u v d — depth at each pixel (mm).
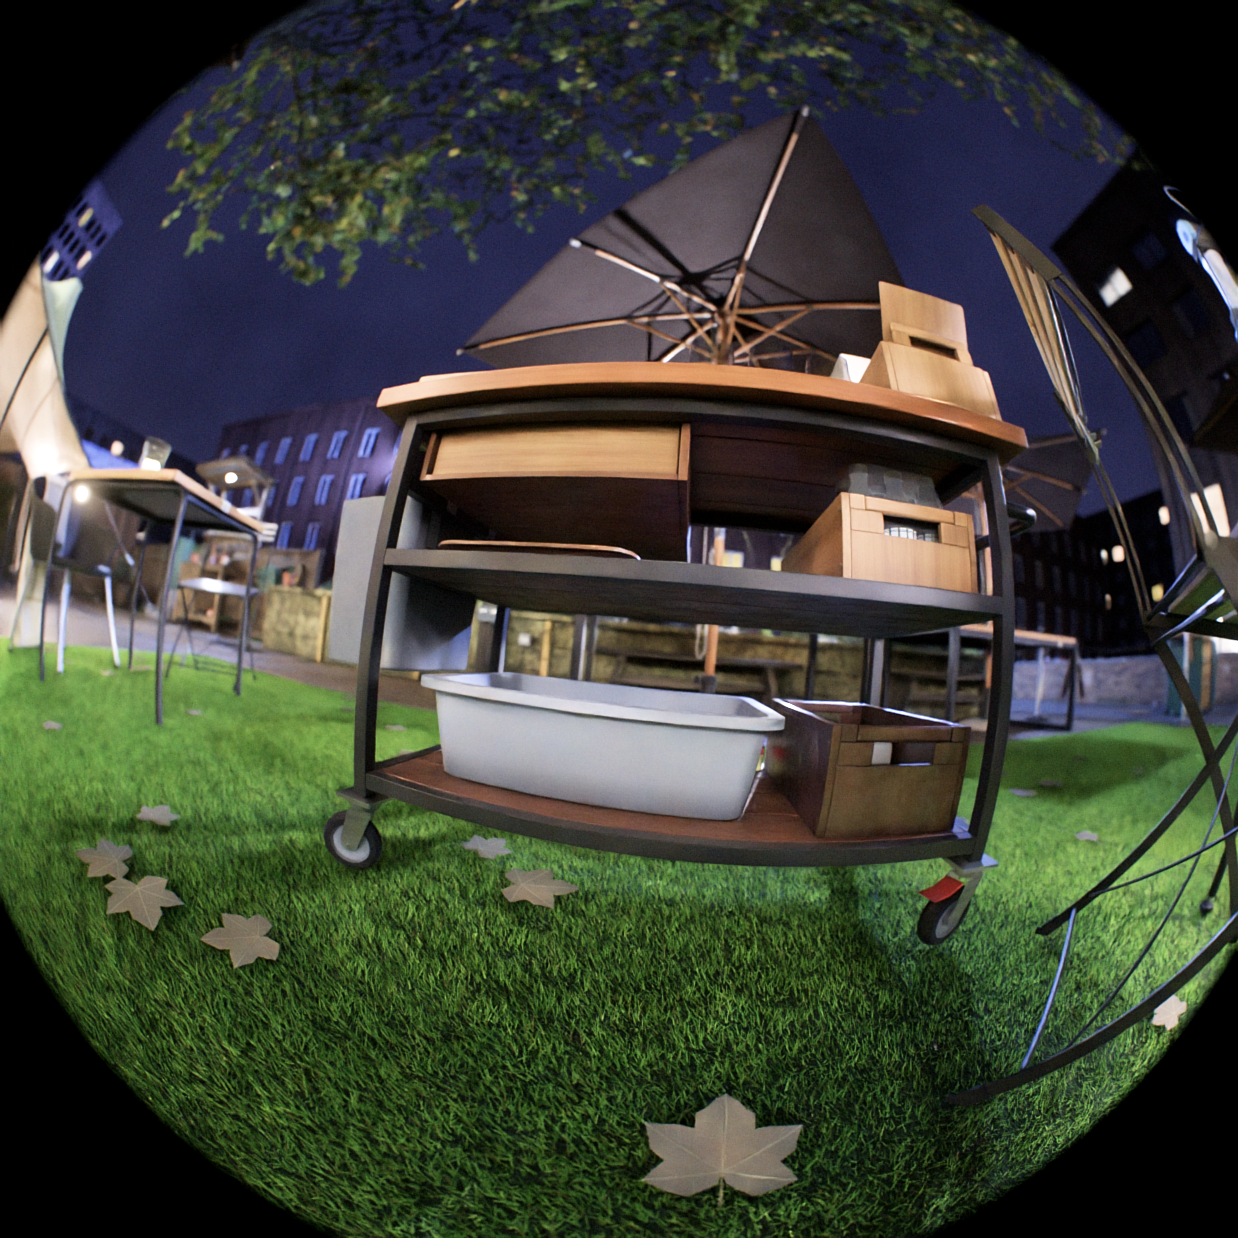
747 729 499
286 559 4201
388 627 635
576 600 744
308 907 367
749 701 764
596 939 458
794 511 859
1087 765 1110
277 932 290
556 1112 174
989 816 391
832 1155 98
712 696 855
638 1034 291
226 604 4129
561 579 537
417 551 534
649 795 537
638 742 539
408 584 656
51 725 266
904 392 442
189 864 301
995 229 180
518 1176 93
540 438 570
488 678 784
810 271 1328
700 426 581
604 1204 73
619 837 457
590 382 497
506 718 565
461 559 523
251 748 838
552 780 556
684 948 450
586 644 2991
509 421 561
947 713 2107
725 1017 311
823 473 664
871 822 452
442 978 329
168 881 238
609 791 545
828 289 1399
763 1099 182
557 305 1687
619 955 437
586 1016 314
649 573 489
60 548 612
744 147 733
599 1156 127
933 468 556
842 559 499
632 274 1523
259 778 678
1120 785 740
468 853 656
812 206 946
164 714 771
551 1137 143
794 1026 288
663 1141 140
